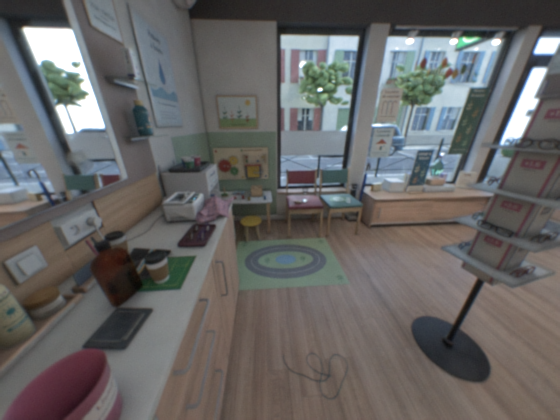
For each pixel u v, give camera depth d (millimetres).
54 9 665
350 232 2679
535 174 818
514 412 1018
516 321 1476
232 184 2783
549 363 1222
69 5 715
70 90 708
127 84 987
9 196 530
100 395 319
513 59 2431
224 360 1045
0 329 457
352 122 2688
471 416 1003
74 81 724
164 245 884
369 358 1247
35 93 599
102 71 867
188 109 1923
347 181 2764
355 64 2428
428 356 1250
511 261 946
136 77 958
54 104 652
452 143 2869
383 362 1226
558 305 1603
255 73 2277
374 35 2214
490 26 2277
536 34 2323
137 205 1088
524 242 853
